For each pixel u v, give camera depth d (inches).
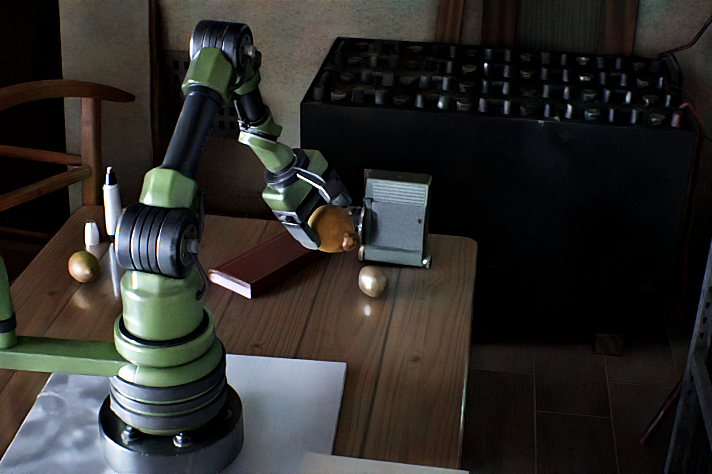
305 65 133.52
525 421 103.61
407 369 57.67
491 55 123.46
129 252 44.91
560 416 104.43
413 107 108.21
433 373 57.37
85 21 129.30
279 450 50.45
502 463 97.72
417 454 51.09
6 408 53.51
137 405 46.94
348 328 61.34
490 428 102.51
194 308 46.61
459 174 108.20
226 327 61.14
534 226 109.54
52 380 55.13
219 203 144.18
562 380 110.09
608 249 109.45
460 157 107.35
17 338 48.21
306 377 56.02
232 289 64.93
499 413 104.74
